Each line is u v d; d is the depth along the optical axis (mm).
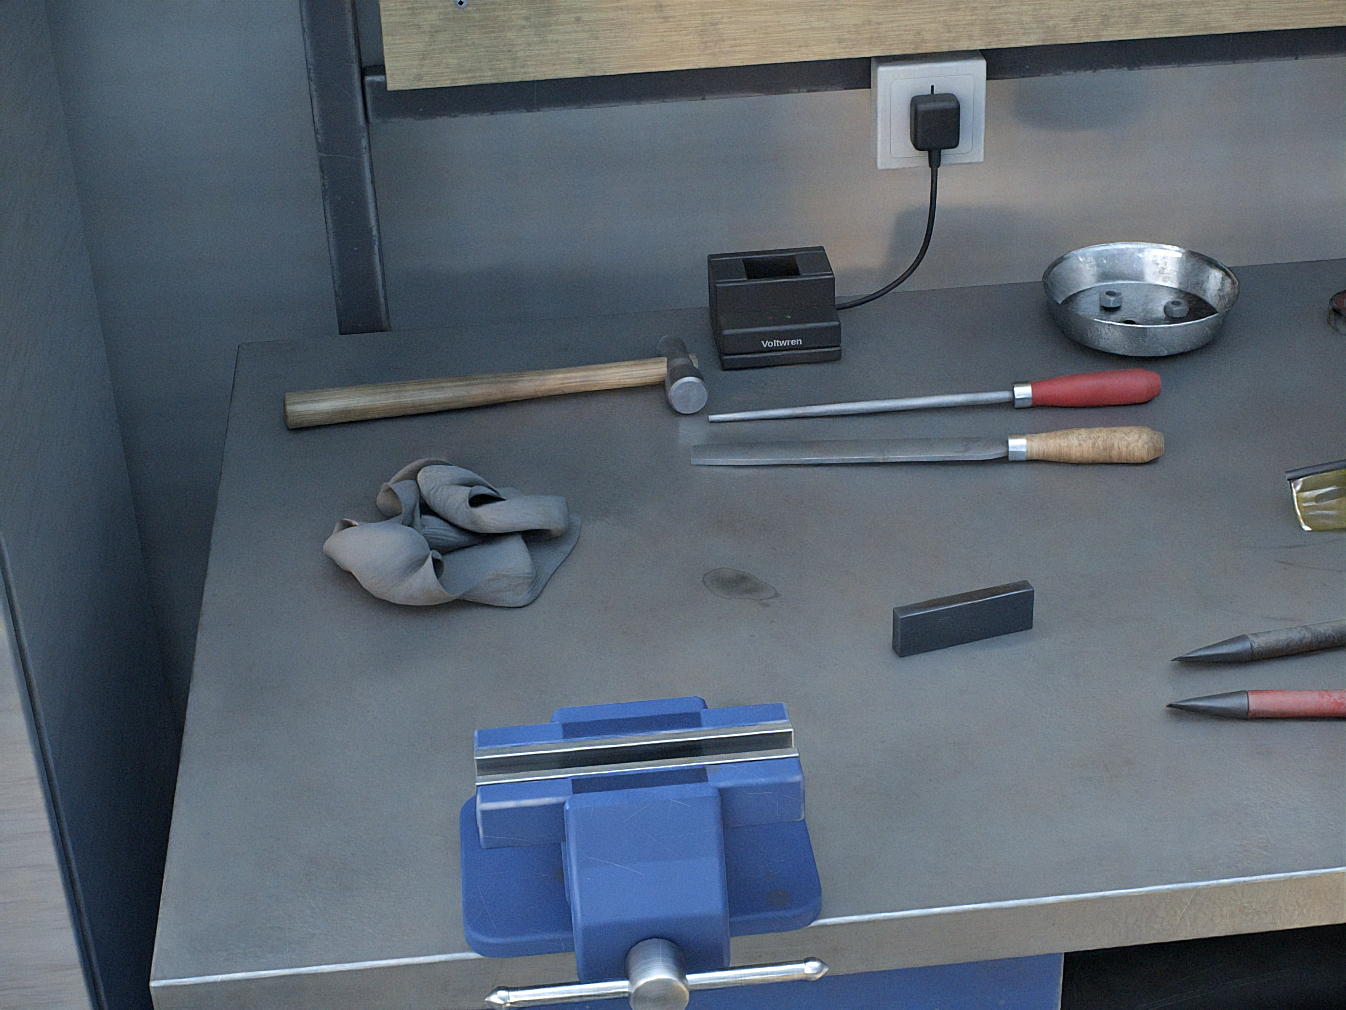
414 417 1719
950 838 1274
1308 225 2048
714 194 1978
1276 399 1692
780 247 2009
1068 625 1449
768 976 1114
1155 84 1966
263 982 1202
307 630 1477
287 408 1694
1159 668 1405
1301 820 1274
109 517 1764
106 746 1673
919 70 1747
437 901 1245
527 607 1491
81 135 1896
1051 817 1286
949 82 1754
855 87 1789
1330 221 2048
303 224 1955
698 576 1515
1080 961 2019
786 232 2003
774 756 1137
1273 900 1243
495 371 1778
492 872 1242
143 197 1929
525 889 1228
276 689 1422
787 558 1530
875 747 1348
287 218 1951
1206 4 1743
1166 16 1745
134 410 2027
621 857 1116
